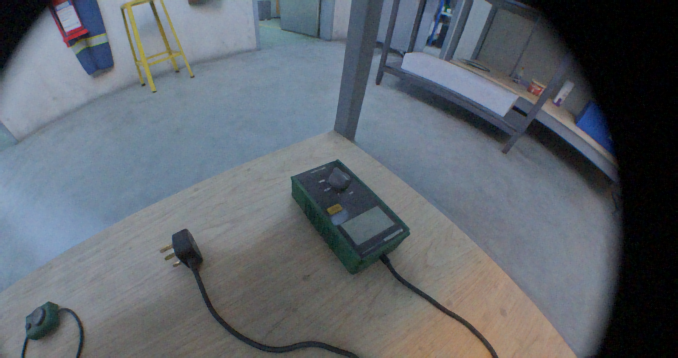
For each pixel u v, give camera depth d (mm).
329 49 1984
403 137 945
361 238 276
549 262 549
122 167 846
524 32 953
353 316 268
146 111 1180
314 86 1299
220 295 285
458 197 721
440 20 2491
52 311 242
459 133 1003
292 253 323
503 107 844
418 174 790
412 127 1007
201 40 1636
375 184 408
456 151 898
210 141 927
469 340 239
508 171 830
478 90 905
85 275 296
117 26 1175
